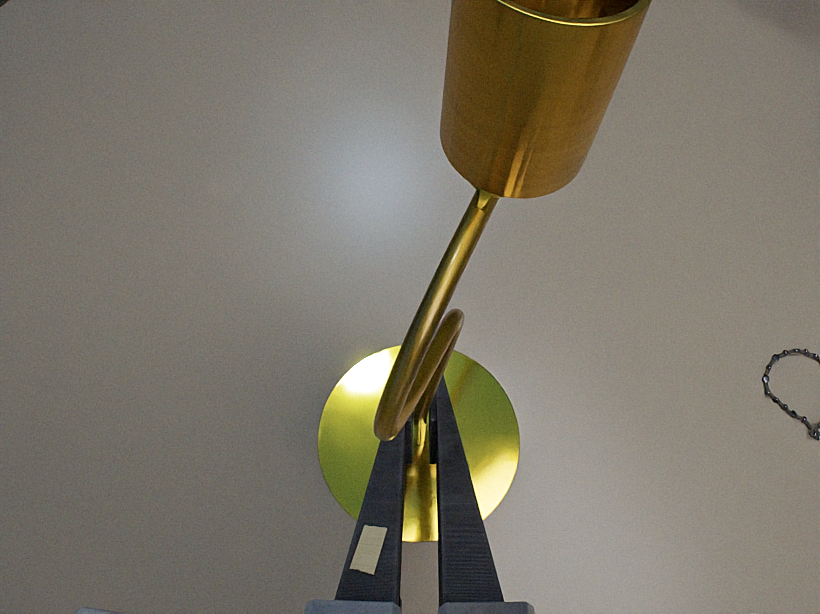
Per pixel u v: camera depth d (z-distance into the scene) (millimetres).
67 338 386
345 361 380
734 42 433
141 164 414
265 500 361
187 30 441
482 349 381
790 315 382
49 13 452
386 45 433
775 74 427
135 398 376
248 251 398
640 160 409
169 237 401
